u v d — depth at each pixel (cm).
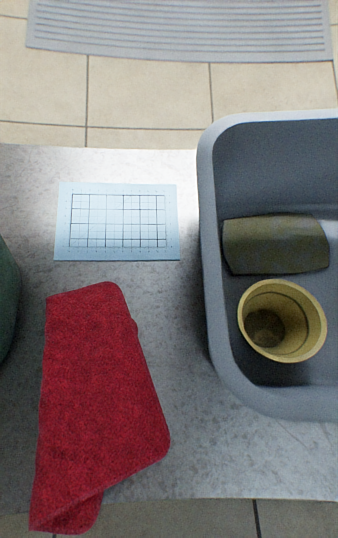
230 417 40.2
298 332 40.9
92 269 46.0
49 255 46.4
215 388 41.3
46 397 38.6
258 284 39.4
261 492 37.9
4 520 53.0
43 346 42.1
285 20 92.9
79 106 81.5
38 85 82.8
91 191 50.2
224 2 94.3
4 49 85.6
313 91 86.0
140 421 39.2
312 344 37.8
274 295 41.6
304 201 49.5
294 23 92.3
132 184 51.0
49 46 86.5
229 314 44.1
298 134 38.6
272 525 54.2
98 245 47.1
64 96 82.2
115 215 48.9
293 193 47.7
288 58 88.8
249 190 46.6
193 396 40.8
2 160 51.4
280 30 91.5
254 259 46.1
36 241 47.1
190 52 88.5
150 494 37.3
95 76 84.8
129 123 80.7
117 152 53.1
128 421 38.9
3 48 85.7
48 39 87.2
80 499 36.1
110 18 90.4
